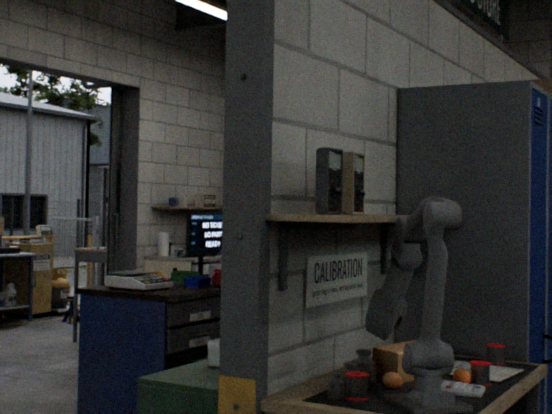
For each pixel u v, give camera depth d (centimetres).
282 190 208.1
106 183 853.1
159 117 782.9
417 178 274.4
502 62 407.6
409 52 290.2
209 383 213.8
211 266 494.6
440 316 189.1
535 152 263.6
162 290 451.0
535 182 263.8
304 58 218.5
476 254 263.4
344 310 241.9
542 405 275.1
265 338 199.4
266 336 199.8
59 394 578.9
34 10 641.9
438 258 185.5
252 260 197.4
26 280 955.9
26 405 545.4
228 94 202.4
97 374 445.9
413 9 293.2
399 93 278.6
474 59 363.2
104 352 443.8
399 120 278.3
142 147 760.5
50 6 657.1
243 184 199.4
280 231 207.2
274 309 204.7
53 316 984.7
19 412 526.6
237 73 201.3
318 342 226.9
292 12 212.4
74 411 531.8
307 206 220.4
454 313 266.5
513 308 256.9
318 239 226.3
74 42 681.0
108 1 718.1
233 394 198.6
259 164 197.2
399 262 206.9
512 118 258.9
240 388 197.7
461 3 359.5
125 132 762.5
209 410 207.3
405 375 217.0
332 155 202.3
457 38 340.5
